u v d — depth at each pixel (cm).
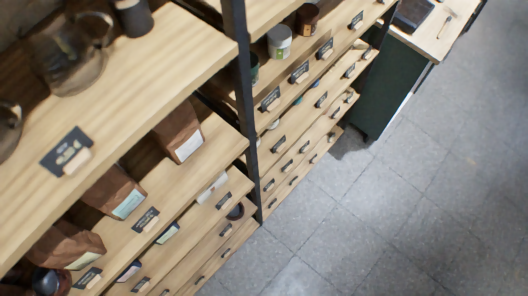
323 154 184.6
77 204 66.2
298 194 186.8
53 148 31.9
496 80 223.2
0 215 33.0
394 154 196.6
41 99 40.5
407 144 199.5
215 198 99.5
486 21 254.4
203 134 73.4
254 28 44.8
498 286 156.4
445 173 190.0
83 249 52.9
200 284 154.1
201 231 95.0
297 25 78.2
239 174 102.9
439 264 165.4
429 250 169.4
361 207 182.4
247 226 167.3
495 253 165.6
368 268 166.8
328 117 149.3
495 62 231.7
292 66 78.3
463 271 162.5
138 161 70.7
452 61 230.9
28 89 41.5
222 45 43.5
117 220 64.7
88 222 64.4
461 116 208.4
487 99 215.0
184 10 47.1
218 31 44.8
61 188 34.6
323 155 197.3
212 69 43.0
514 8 266.6
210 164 70.2
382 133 190.3
